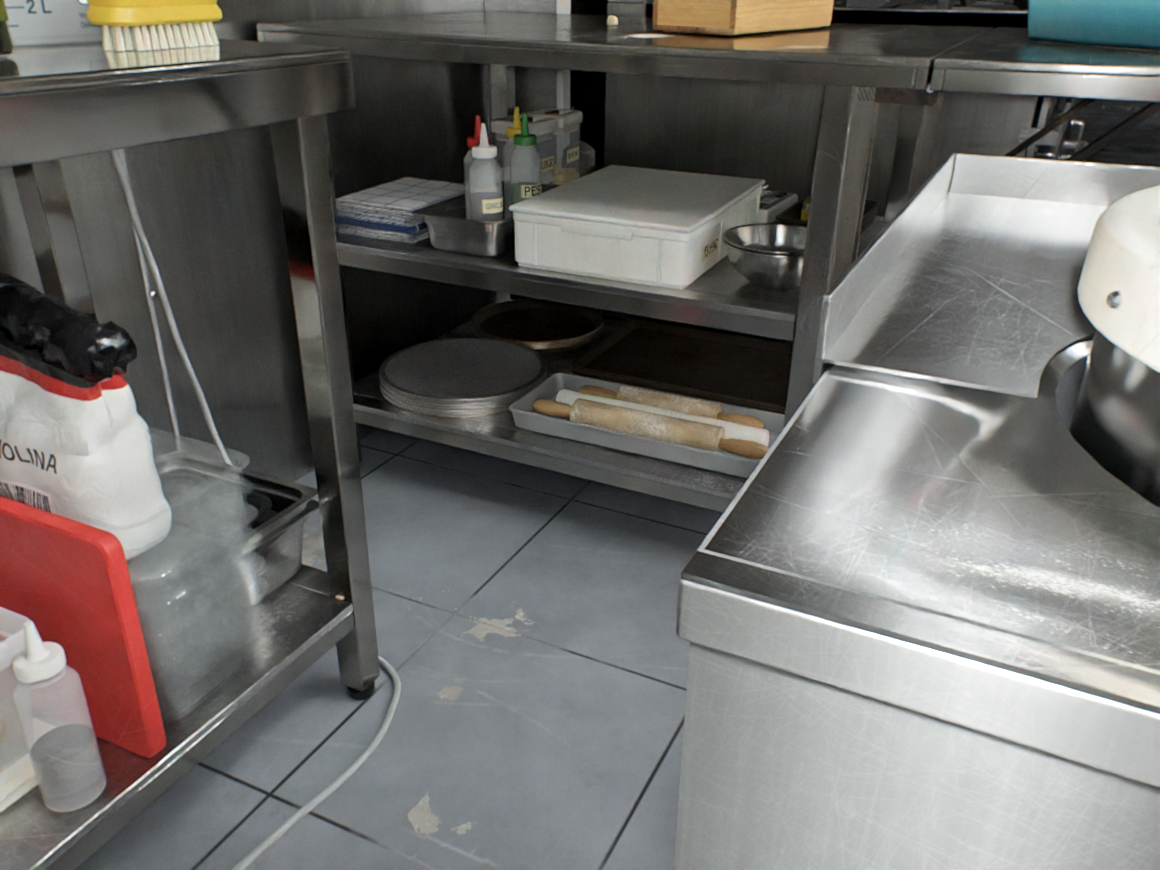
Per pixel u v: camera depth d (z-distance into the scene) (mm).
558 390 1886
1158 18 1207
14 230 1294
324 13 1720
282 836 1137
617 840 1138
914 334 410
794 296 1454
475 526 1763
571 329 2175
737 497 290
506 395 1799
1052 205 636
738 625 252
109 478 993
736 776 289
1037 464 312
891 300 452
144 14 901
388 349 2092
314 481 1907
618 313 2362
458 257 1622
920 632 232
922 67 1163
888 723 258
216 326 1640
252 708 1122
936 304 447
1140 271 290
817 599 243
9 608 1013
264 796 1190
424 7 1969
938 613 239
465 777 1220
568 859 1112
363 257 1683
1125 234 310
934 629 233
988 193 661
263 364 1758
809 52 1218
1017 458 316
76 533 908
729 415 1714
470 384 1849
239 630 1205
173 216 1516
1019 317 431
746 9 1442
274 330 1766
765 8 1481
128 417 1008
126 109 788
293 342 1818
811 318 1368
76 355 939
